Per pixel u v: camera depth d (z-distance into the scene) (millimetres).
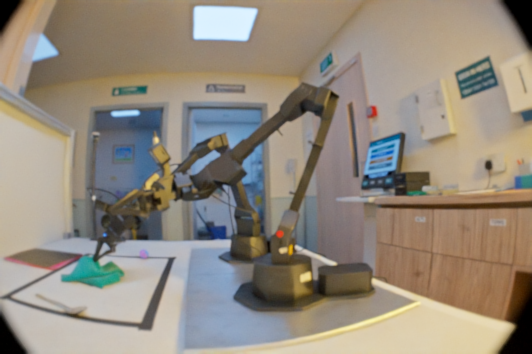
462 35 1005
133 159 5831
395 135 1572
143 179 5865
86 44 2211
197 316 432
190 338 345
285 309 455
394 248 1205
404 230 1140
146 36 2364
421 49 1379
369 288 496
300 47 2853
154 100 3251
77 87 3009
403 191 1309
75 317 348
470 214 749
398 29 1560
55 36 1851
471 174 1097
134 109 3215
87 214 2923
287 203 3503
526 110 655
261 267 521
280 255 521
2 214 598
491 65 858
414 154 1576
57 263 648
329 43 2672
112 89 3131
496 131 905
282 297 495
